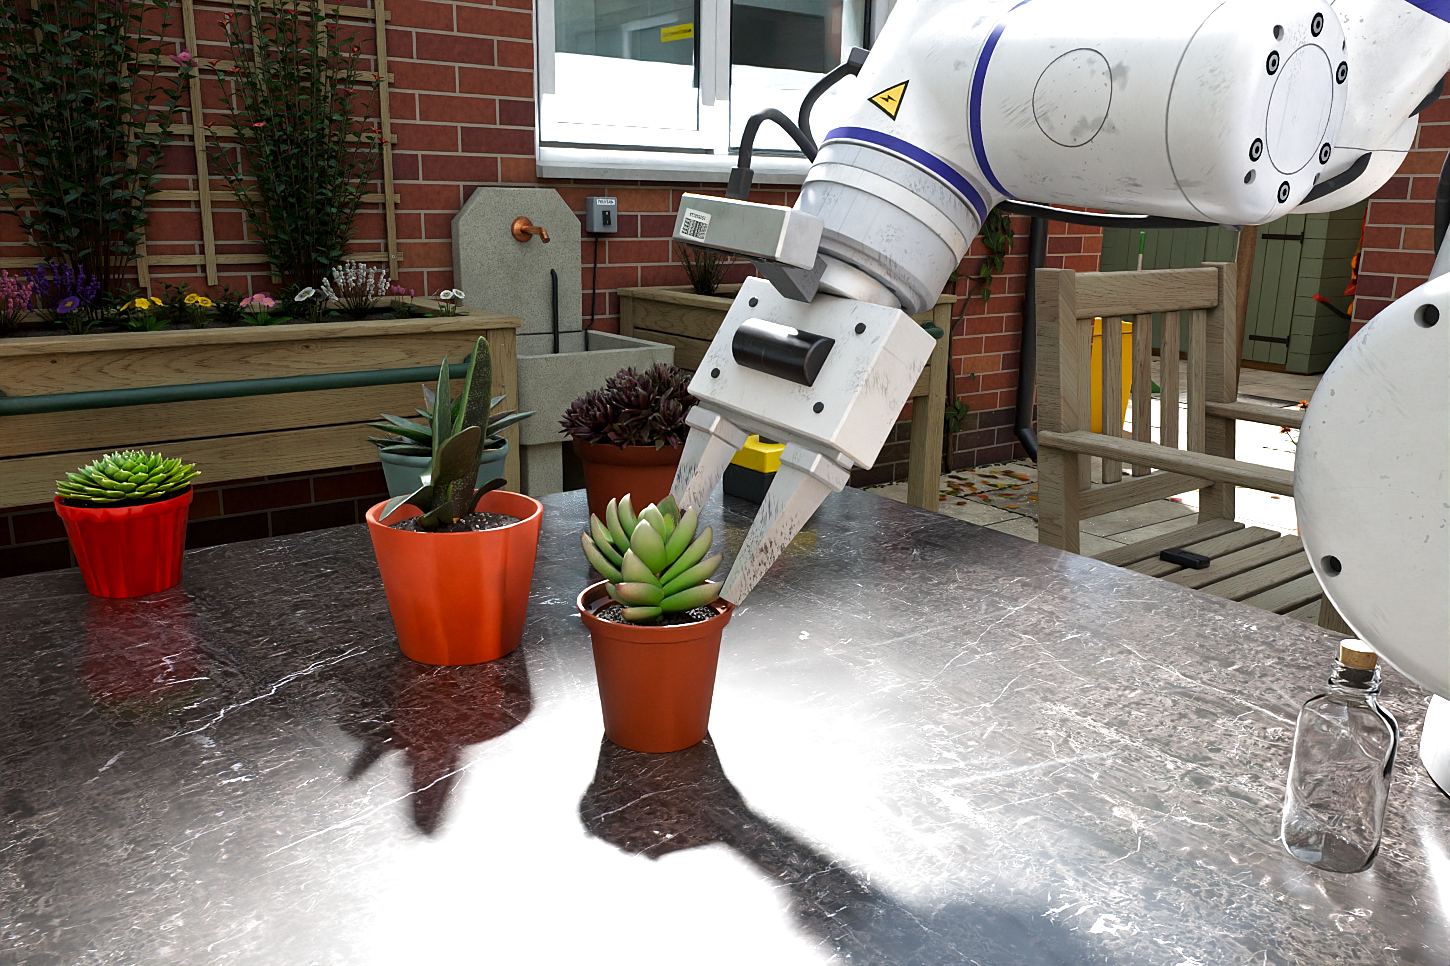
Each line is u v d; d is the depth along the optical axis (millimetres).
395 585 702
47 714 639
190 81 2629
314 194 2747
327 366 2318
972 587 877
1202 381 2169
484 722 639
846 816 548
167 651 729
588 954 445
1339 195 630
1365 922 473
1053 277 1844
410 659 723
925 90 589
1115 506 2016
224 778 573
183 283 2627
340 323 2357
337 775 578
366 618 792
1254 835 538
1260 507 4042
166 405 2154
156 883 486
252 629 768
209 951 443
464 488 719
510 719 643
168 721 634
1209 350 2191
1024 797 568
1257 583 1830
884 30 627
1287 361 7289
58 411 1986
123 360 2095
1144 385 2049
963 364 4416
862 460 588
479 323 2478
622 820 541
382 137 2913
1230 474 1644
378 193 2953
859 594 857
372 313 2917
